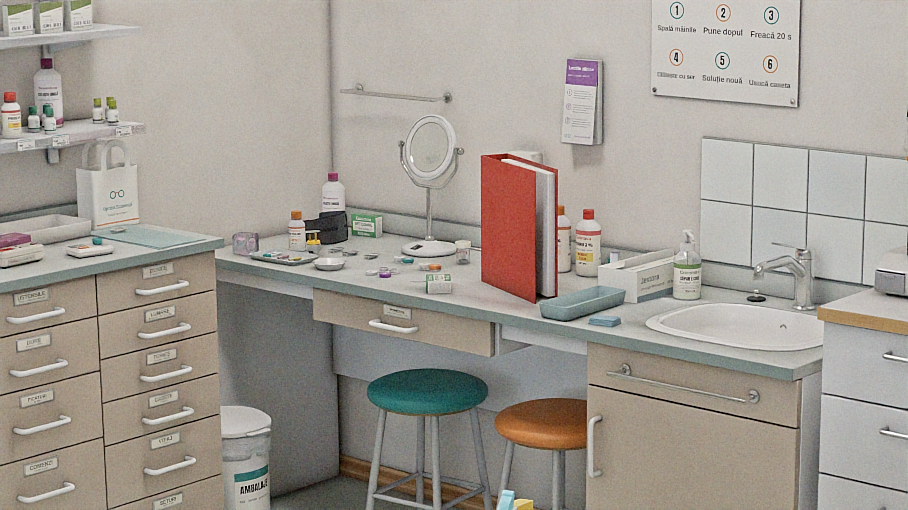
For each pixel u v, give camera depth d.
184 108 5.041
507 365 5.103
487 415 5.236
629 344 4.159
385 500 5.418
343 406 5.620
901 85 4.230
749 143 4.514
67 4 4.518
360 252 5.098
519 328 4.435
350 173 5.445
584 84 4.787
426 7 5.148
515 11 4.942
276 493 5.457
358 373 5.496
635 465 4.231
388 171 5.342
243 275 5.061
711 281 4.645
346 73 5.392
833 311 3.800
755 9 4.444
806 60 4.383
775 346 4.045
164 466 4.566
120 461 4.460
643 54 4.690
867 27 4.264
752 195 4.532
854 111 4.320
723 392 4.039
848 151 4.347
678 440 4.140
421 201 5.275
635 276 4.463
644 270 4.481
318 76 5.398
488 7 5.001
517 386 5.091
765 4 4.424
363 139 5.388
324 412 5.564
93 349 4.357
